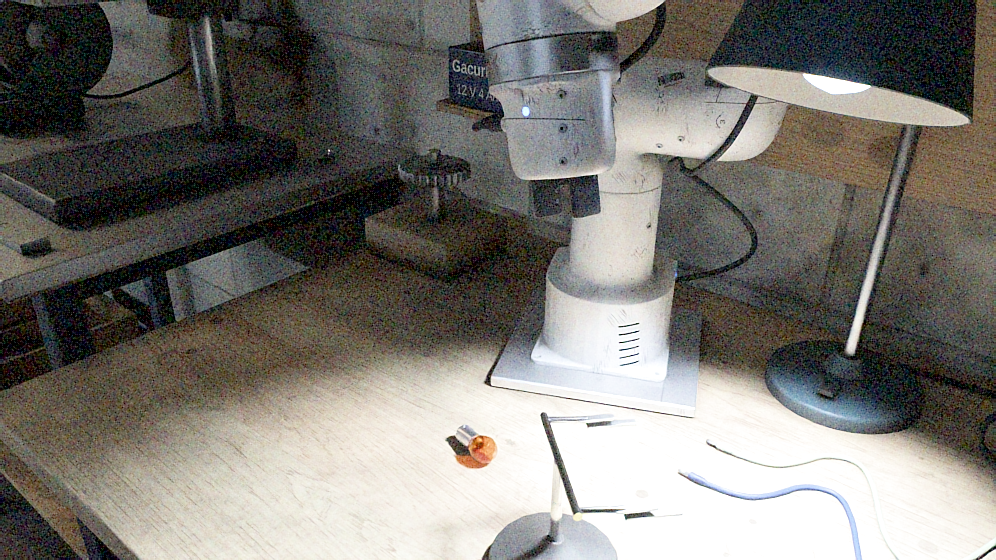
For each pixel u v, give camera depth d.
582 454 0.651
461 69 0.927
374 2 1.117
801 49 0.392
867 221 0.778
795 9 0.400
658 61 0.646
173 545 0.556
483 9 0.434
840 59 0.383
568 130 0.432
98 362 0.770
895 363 0.754
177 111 1.373
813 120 0.754
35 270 0.795
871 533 0.573
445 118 1.106
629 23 0.844
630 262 0.710
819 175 0.769
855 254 0.797
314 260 1.454
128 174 0.974
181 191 1.004
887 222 0.664
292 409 0.703
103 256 0.844
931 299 0.764
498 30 0.427
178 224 0.908
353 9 1.150
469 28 1.021
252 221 0.979
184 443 0.659
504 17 0.422
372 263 0.982
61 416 0.691
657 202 0.702
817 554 0.554
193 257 0.974
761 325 0.849
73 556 1.566
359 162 1.123
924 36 0.382
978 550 0.553
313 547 0.555
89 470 0.627
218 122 1.101
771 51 0.402
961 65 0.393
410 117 1.152
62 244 0.854
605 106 0.433
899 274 0.776
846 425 0.679
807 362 0.743
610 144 0.439
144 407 0.704
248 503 0.595
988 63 0.646
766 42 0.406
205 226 0.929
